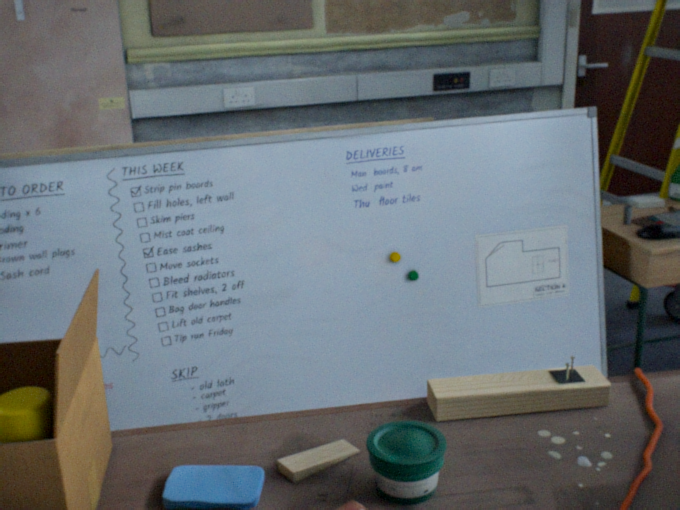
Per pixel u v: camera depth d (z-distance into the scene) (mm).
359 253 2320
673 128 4811
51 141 3683
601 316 2575
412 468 1003
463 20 4175
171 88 3809
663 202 2896
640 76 4070
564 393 1219
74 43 3587
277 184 2229
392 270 2356
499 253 2447
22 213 2050
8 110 3590
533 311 2506
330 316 2317
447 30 4166
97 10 3574
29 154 2064
